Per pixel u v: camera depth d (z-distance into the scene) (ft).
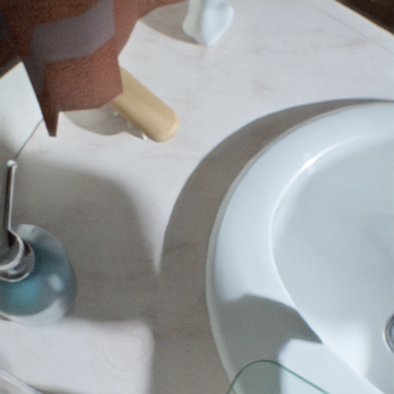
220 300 1.766
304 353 1.761
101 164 1.875
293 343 1.763
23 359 1.773
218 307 1.763
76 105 1.237
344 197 2.289
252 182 1.825
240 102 1.937
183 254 1.852
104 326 1.803
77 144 1.879
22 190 1.845
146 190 1.873
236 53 1.960
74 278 1.654
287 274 2.304
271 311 1.772
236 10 1.982
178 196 1.877
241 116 1.930
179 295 1.833
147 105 1.797
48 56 1.048
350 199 2.302
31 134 1.880
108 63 1.149
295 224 2.287
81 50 1.055
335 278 2.336
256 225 1.807
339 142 1.872
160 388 1.789
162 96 1.921
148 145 1.894
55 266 1.465
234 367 1.742
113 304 1.815
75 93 1.189
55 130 1.221
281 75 1.960
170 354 1.805
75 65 1.096
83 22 0.984
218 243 1.790
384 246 2.363
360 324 2.322
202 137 1.911
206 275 1.803
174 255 1.850
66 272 1.499
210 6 1.840
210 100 1.931
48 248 1.464
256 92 1.946
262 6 1.991
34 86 1.029
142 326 1.811
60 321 1.796
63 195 1.852
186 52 1.949
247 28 1.976
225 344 1.751
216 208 1.880
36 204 1.842
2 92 1.549
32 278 1.417
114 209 1.857
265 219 1.814
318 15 2.001
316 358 1.761
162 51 1.943
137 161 1.884
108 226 1.848
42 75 1.047
